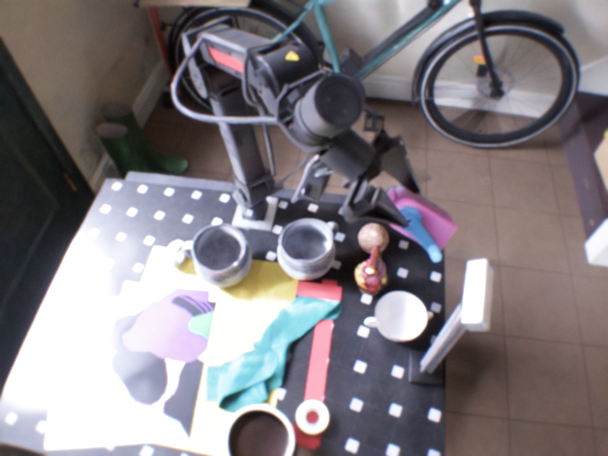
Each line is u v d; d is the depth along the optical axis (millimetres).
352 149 556
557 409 1425
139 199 1079
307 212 1046
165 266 970
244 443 752
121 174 1893
